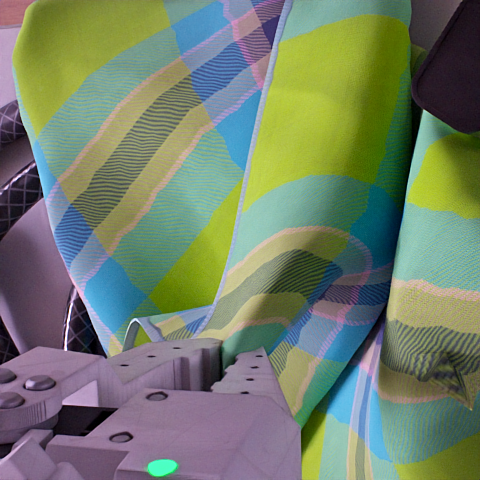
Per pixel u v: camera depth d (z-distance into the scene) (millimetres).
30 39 424
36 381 226
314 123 331
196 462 198
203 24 395
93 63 405
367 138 320
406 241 288
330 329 343
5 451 215
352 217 303
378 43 340
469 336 254
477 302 251
